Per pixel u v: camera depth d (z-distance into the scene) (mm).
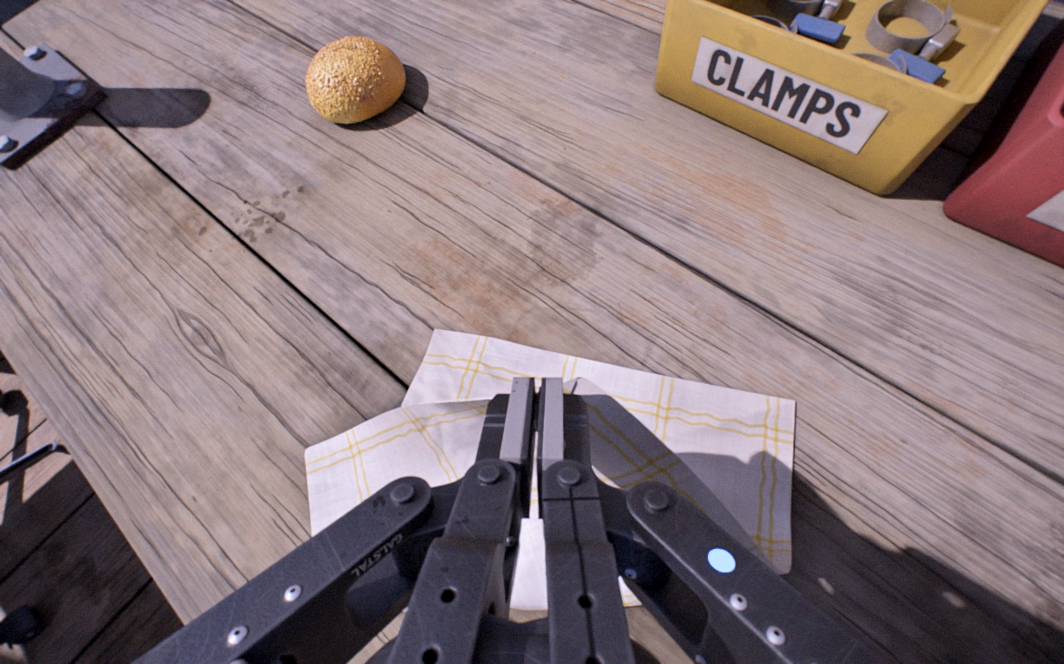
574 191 301
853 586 201
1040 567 196
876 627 194
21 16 472
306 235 315
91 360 296
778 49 246
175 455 264
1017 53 301
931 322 241
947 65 299
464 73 358
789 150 287
